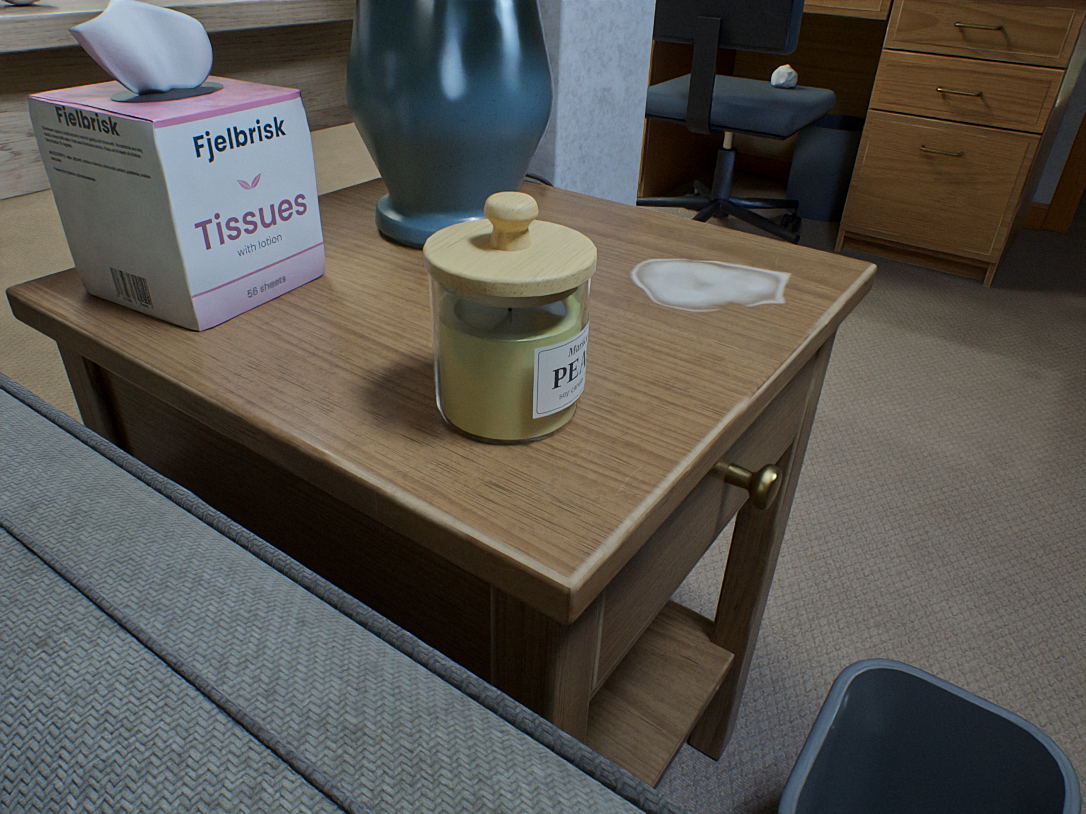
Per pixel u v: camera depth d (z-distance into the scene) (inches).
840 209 100.10
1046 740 24.88
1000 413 62.19
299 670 9.63
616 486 14.22
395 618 17.47
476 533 13.04
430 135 21.35
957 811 27.97
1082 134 94.98
